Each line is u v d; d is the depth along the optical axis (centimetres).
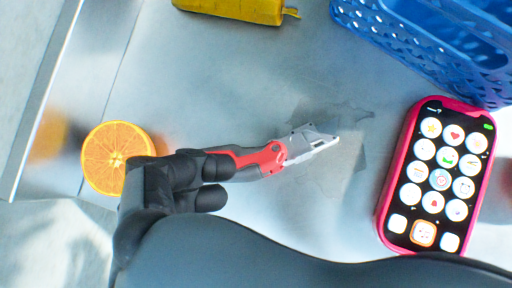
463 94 26.3
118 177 27.4
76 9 24.8
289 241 27.8
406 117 27.2
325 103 29.1
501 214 25.7
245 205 28.7
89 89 28.7
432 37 22.2
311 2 30.7
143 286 6.6
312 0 30.7
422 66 27.1
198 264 6.3
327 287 5.5
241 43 31.0
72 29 24.8
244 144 29.5
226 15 30.0
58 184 27.8
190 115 30.6
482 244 25.6
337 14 28.7
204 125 30.3
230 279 5.9
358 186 27.7
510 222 25.5
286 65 30.1
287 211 28.2
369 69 29.0
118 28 30.4
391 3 28.9
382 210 25.2
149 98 31.4
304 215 27.9
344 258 27.0
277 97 29.7
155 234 7.2
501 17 27.4
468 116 25.3
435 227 24.5
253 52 30.7
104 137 28.0
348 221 27.4
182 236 6.8
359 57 29.3
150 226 7.7
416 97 28.1
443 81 26.6
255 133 29.5
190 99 30.8
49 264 31.5
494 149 24.6
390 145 27.8
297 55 30.1
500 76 20.7
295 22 30.6
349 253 27.0
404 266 5.3
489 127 25.0
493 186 26.1
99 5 27.0
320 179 28.2
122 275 7.3
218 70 30.9
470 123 25.2
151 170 11.1
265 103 29.8
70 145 28.1
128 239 7.5
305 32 30.3
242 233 6.9
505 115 26.8
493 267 5.2
